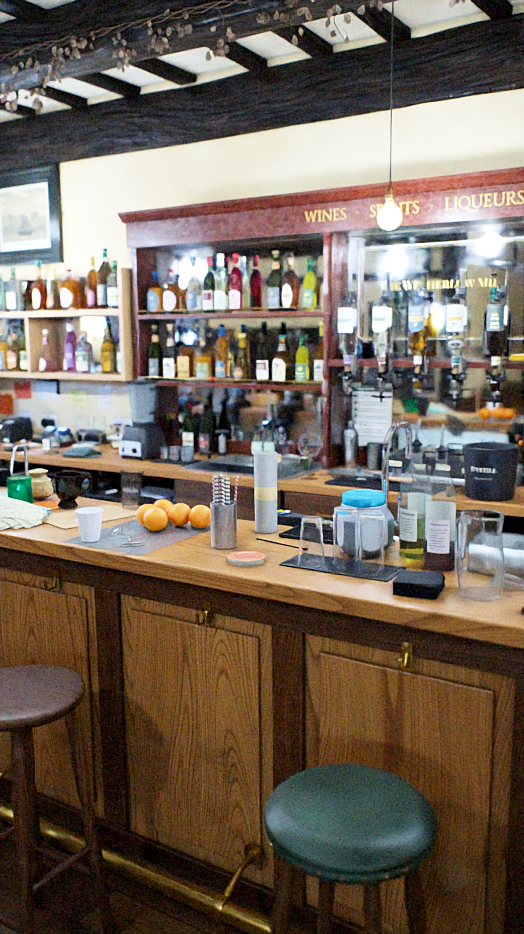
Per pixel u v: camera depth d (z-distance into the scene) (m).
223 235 4.076
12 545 2.453
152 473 4.045
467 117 3.568
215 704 2.226
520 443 3.574
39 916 2.358
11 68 3.511
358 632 1.947
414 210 3.537
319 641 2.031
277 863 2.184
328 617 1.986
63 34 3.334
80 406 5.068
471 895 1.893
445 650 1.833
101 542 2.349
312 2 2.761
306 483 3.601
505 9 3.351
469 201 3.405
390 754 1.954
